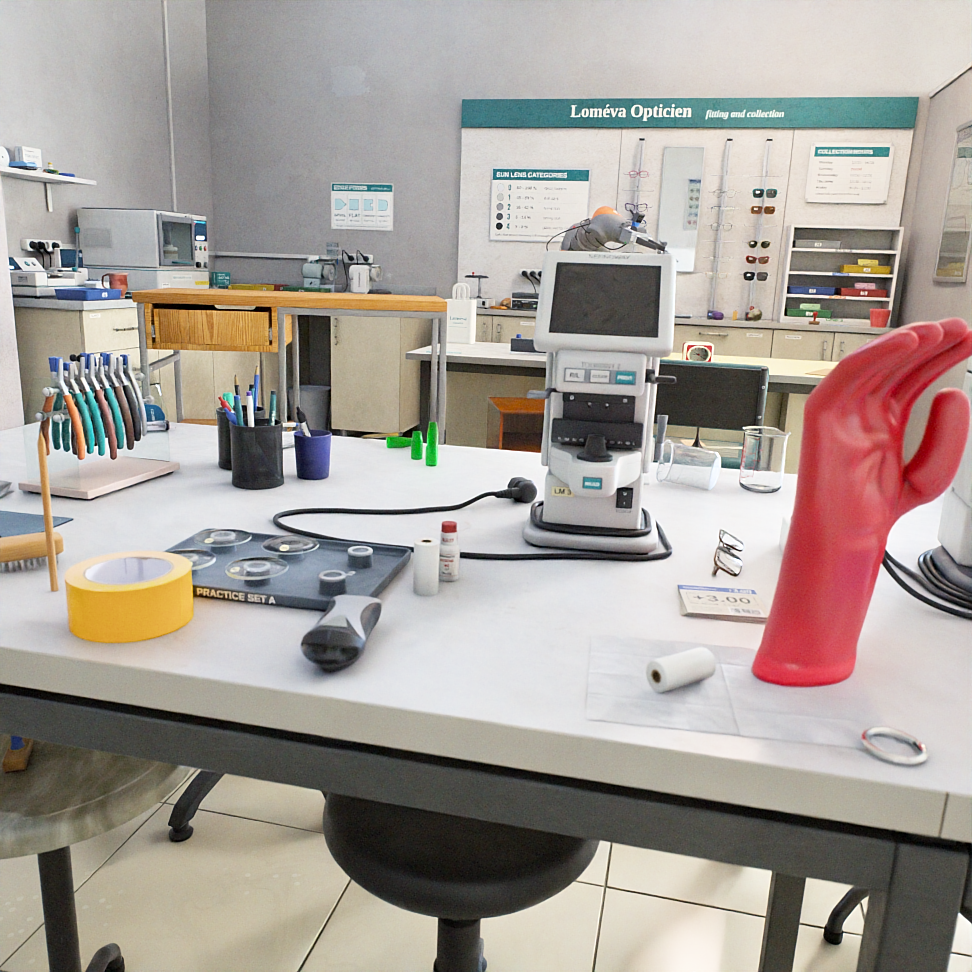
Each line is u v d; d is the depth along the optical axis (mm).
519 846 922
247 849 1662
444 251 5590
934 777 619
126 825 1718
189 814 1685
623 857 1679
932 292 4376
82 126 4584
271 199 5777
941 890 623
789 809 631
